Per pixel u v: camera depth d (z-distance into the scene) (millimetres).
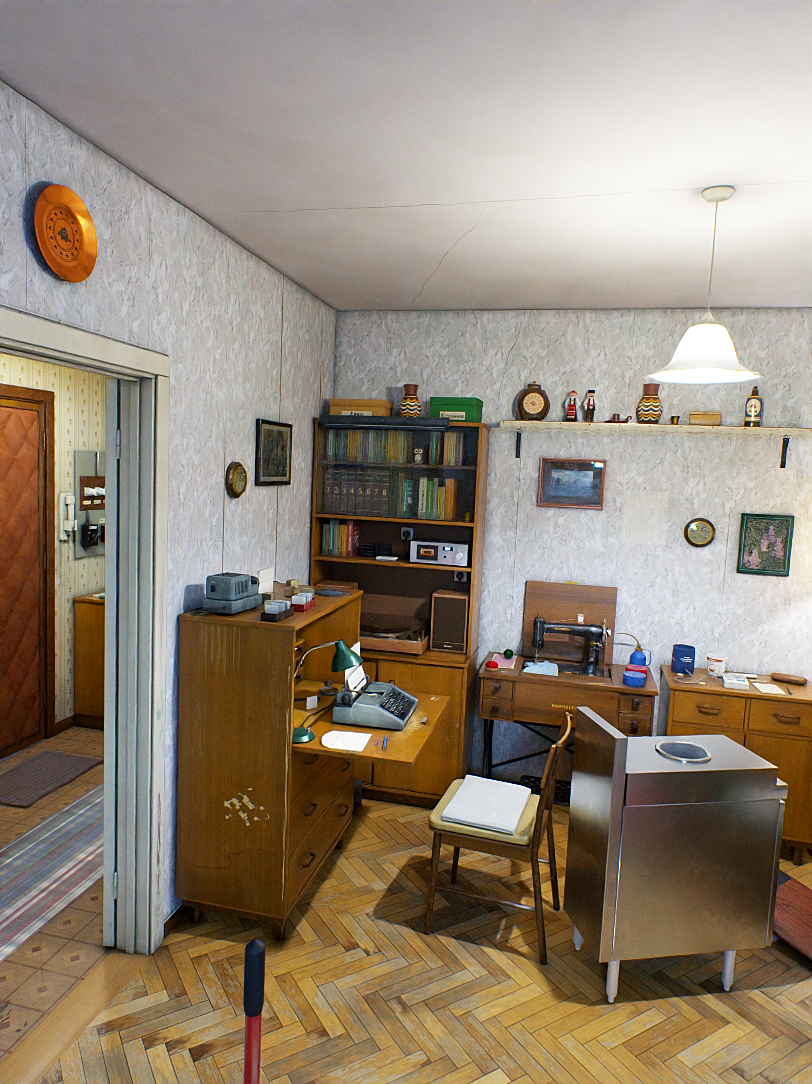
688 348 2131
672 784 2373
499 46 1463
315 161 2059
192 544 2673
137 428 2376
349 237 2730
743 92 1592
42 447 4274
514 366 3827
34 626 4284
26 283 1805
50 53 1560
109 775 2522
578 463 3777
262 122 1838
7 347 1812
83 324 2019
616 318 3688
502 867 3230
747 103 1637
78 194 1966
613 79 1563
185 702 2624
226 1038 2205
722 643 3696
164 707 2535
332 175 2152
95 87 1696
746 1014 2400
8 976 2425
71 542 4571
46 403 4265
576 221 2441
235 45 1503
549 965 2597
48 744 4373
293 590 3046
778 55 1448
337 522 3902
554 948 2692
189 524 2643
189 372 2575
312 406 3767
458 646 3721
